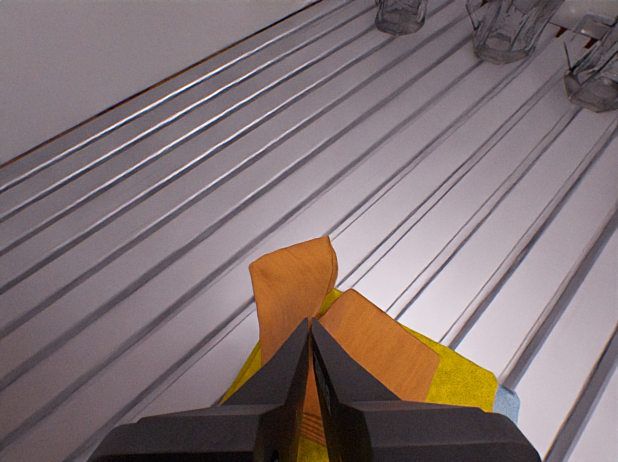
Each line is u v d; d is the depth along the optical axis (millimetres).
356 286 199
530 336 188
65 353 187
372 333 162
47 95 268
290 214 239
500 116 275
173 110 305
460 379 152
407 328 163
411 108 287
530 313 184
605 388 162
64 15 240
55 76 263
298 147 268
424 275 213
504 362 171
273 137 277
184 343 186
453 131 270
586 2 318
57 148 286
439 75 311
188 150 274
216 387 173
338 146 266
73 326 196
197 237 229
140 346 187
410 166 265
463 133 266
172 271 212
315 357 96
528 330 179
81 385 186
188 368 180
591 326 178
